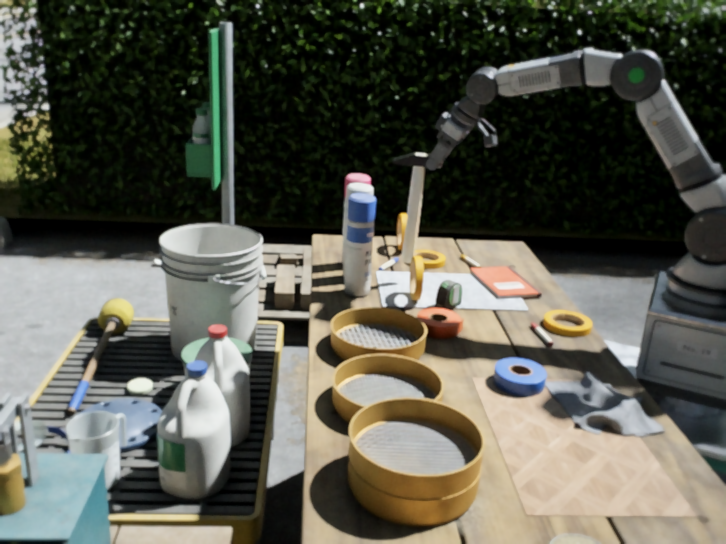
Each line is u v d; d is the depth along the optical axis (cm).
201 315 205.6
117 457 158.4
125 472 164.5
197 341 199.9
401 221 205.4
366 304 171.1
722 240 141.7
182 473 154.0
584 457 116.7
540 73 151.6
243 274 205.8
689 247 145.8
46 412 185.7
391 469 96.3
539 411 129.4
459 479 97.7
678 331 141.3
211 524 151.5
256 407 195.3
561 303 178.4
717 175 141.8
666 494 108.8
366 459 98.8
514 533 99.0
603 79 146.5
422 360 145.7
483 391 135.0
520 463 114.2
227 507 155.2
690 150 142.4
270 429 183.8
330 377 137.1
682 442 122.7
